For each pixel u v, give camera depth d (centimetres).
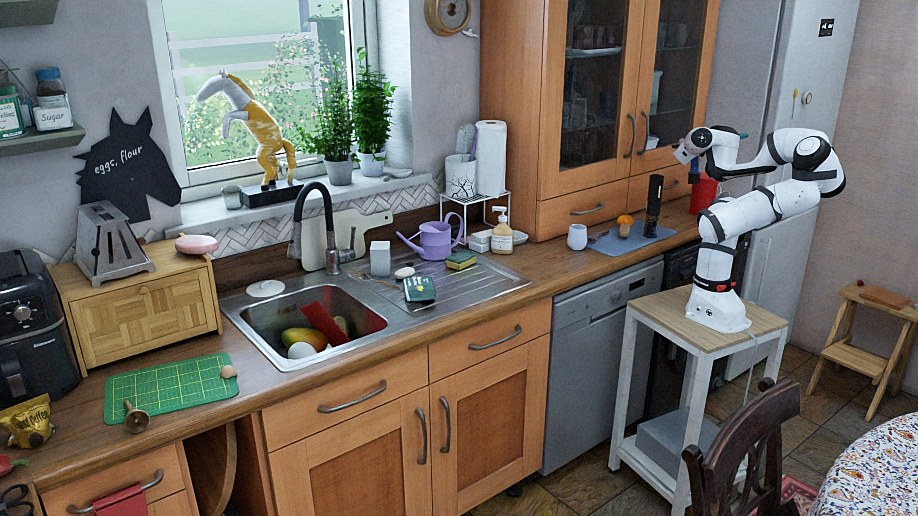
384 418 185.5
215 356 170.7
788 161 209.0
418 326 186.1
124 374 162.7
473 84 243.9
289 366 166.6
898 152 287.5
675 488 233.0
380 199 233.5
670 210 276.6
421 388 191.1
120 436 140.9
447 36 230.1
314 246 219.5
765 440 166.1
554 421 237.8
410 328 185.1
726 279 216.0
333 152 222.7
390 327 185.1
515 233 248.3
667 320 220.1
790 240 306.8
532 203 239.3
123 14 166.0
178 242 177.0
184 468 153.0
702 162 295.3
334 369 166.8
